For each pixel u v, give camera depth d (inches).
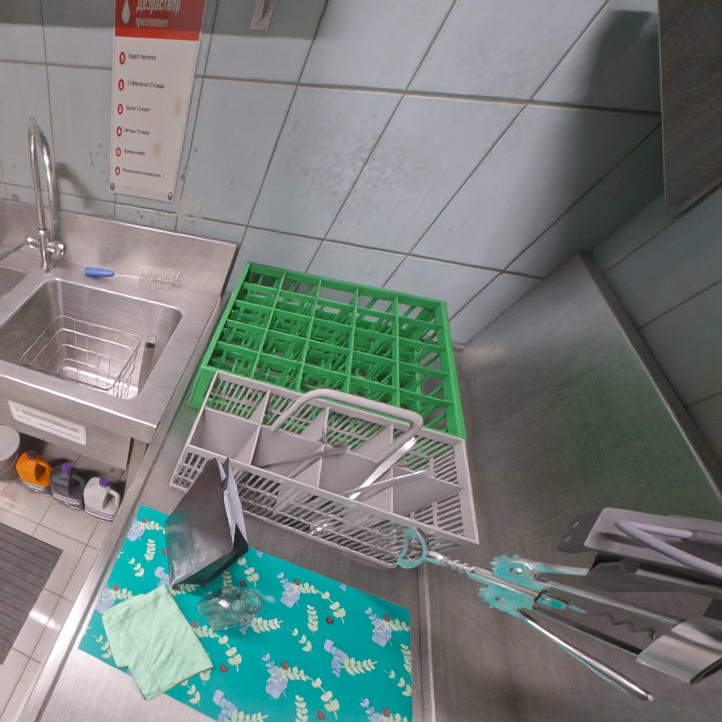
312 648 16.85
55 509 59.33
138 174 28.72
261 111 22.99
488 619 17.61
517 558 9.70
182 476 20.32
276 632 17.26
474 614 17.75
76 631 17.10
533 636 16.07
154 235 31.58
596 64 17.00
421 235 24.64
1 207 35.65
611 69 16.95
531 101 18.55
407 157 21.96
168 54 22.57
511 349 23.88
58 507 59.53
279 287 27.77
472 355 27.32
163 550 19.62
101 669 16.55
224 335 29.46
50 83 26.40
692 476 13.23
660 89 16.84
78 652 16.95
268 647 16.89
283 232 27.90
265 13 19.66
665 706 11.70
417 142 21.30
